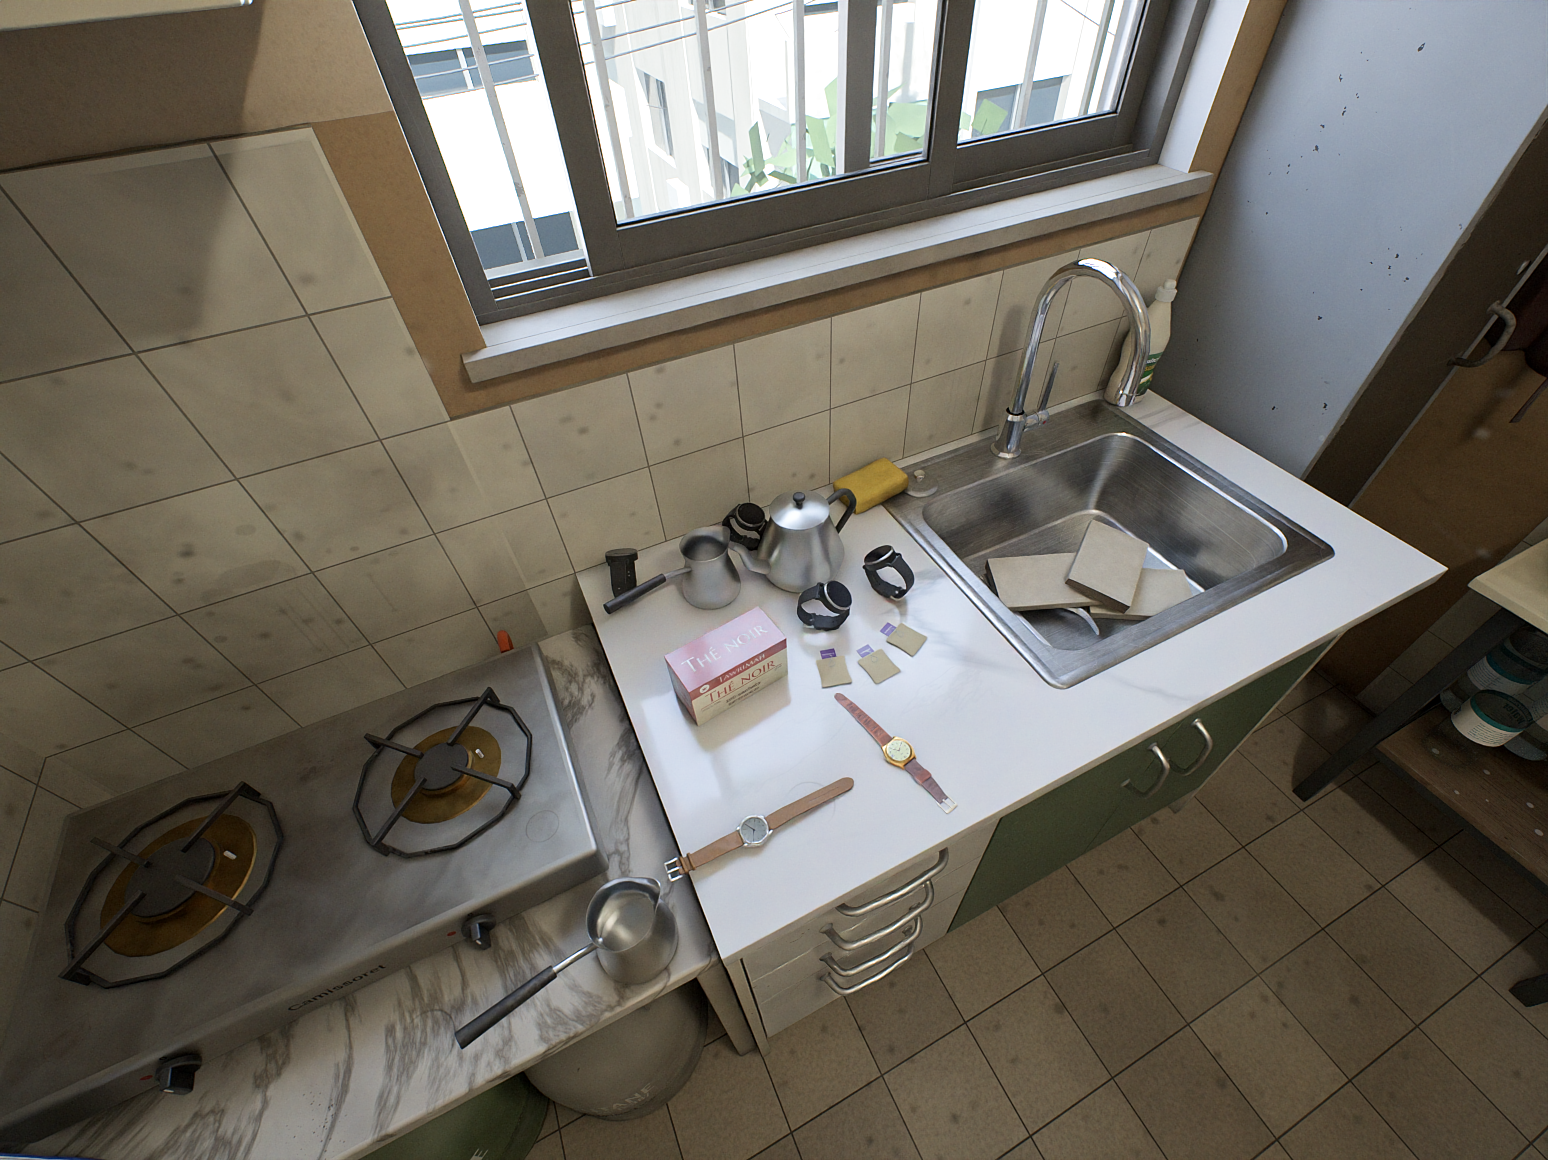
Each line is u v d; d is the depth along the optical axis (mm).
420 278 699
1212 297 1173
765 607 974
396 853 729
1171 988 1397
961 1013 1384
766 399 983
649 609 981
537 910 759
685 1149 1256
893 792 773
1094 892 1531
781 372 964
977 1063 1326
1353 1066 1296
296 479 768
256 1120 641
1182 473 1149
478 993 705
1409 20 832
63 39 498
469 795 775
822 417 1053
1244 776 1703
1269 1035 1335
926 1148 1242
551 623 1087
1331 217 976
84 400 636
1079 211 988
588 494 956
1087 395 1309
